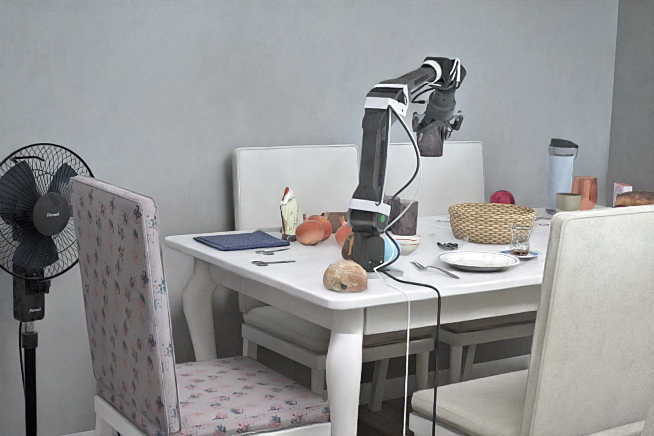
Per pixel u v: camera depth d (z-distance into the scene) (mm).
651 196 3569
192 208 3583
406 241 2958
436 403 2672
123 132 3415
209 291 3071
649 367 2543
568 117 4457
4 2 3157
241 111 3632
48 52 3249
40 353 3368
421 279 2612
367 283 2551
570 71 4427
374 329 2528
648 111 4427
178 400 2430
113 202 2446
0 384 3312
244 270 2698
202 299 3065
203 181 3591
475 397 2688
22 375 3120
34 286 2997
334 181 3722
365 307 2512
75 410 3458
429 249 3007
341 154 3742
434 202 3954
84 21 3296
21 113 3231
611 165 4608
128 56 3388
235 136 3633
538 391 2359
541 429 2390
